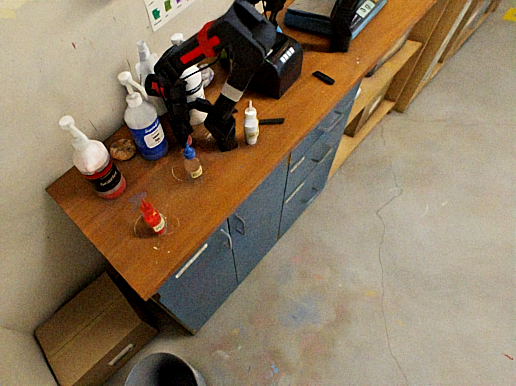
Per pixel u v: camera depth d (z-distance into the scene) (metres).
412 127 1.898
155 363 1.233
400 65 1.540
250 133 0.880
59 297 1.427
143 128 0.858
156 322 1.590
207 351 1.467
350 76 1.000
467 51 2.130
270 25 0.622
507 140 1.726
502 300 1.341
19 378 1.093
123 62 0.988
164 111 1.079
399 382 1.261
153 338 1.551
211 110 0.831
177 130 0.891
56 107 0.911
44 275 1.273
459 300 1.370
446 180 1.674
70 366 1.273
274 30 0.628
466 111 1.879
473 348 1.274
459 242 1.496
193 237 0.808
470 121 1.837
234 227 0.997
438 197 1.633
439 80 2.048
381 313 1.402
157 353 1.128
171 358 1.225
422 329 1.340
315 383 1.314
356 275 1.510
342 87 0.981
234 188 0.862
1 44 0.730
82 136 0.694
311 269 1.571
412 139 1.853
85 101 0.969
